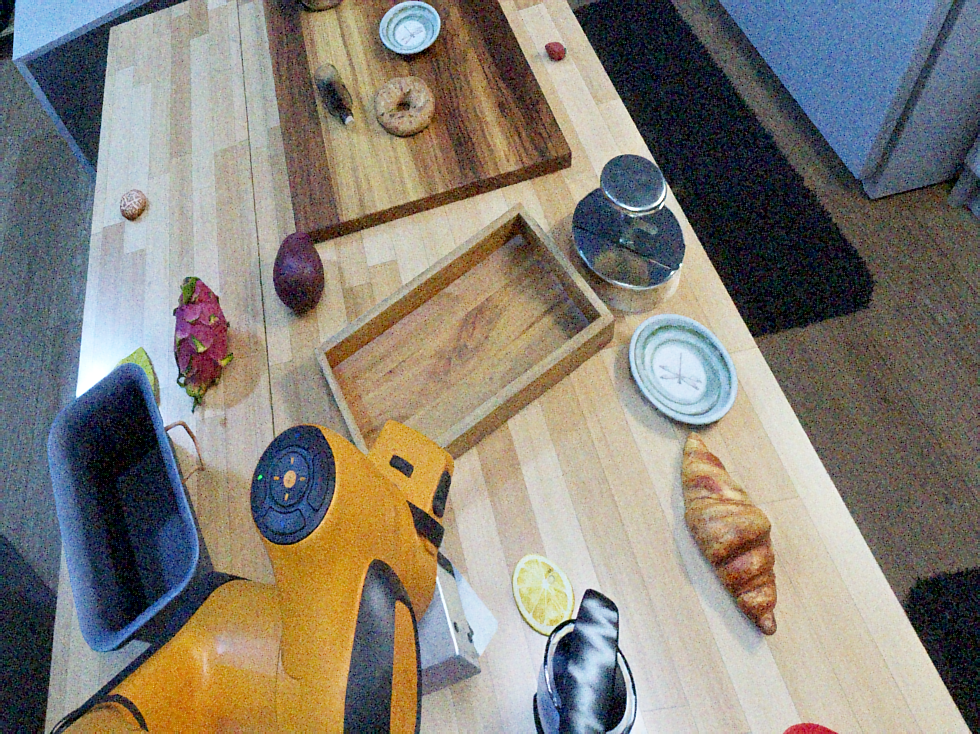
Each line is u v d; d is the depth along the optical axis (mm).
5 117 2803
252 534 766
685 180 1723
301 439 490
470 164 918
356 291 896
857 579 589
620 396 727
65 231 2327
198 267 999
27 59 1561
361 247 931
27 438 1917
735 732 560
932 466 1269
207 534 781
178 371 912
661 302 761
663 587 627
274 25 1210
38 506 1791
